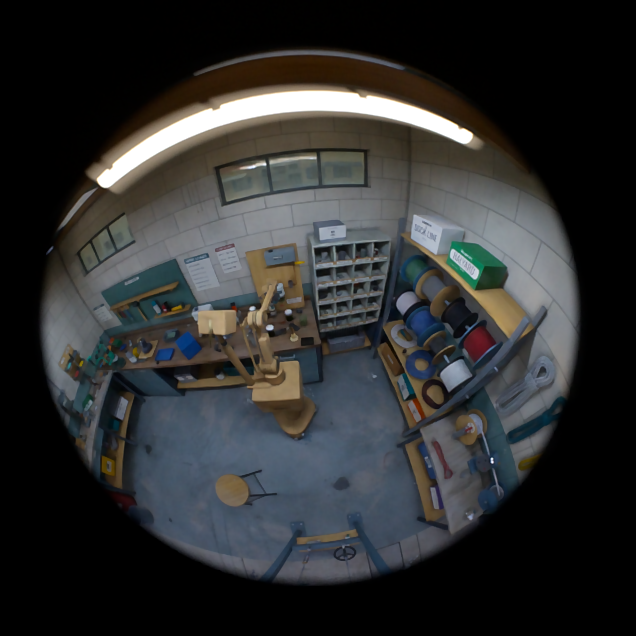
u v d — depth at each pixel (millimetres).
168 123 191
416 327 1532
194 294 1979
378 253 1828
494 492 419
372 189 1498
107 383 1480
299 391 1296
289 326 1972
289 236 1744
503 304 681
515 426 589
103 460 873
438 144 839
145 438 1743
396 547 722
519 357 669
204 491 1355
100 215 956
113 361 1707
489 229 775
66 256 937
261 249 1649
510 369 743
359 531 833
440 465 907
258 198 1437
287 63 143
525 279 584
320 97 237
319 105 265
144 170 910
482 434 792
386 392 2231
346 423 2010
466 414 1069
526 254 534
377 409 2084
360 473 1543
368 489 1386
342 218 1686
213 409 2217
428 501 961
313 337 1828
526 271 564
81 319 1425
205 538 823
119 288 1608
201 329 897
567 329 282
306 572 589
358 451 1740
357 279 1851
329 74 179
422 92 185
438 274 1314
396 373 2046
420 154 1099
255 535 995
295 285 1983
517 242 578
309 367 2123
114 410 1547
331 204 1576
